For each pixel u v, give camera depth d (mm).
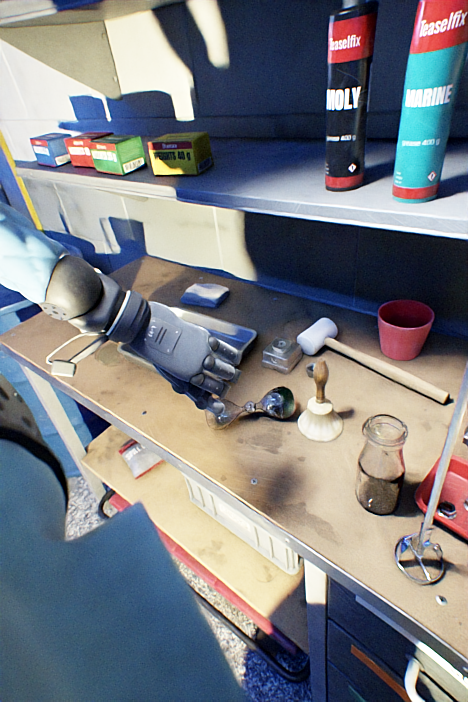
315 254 1044
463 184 547
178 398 882
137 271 1422
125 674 119
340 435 746
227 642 1281
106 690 114
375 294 996
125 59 1106
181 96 1053
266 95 907
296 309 1092
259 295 1178
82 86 1270
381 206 531
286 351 890
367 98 533
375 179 614
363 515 625
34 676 99
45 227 1958
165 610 133
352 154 563
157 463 1424
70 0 668
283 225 1060
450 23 419
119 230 1565
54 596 137
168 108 1100
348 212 551
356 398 811
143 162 880
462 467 642
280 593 1070
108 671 119
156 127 1164
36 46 978
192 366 478
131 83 1136
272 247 1122
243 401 847
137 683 118
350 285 1027
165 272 1386
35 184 1793
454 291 873
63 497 191
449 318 912
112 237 1625
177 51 991
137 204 1407
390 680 717
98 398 921
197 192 708
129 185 818
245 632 1295
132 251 1587
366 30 487
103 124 1301
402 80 735
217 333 1046
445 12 416
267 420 797
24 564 142
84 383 971
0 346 1187
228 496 691
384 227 528
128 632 129
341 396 821
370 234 923
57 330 1181
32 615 124
